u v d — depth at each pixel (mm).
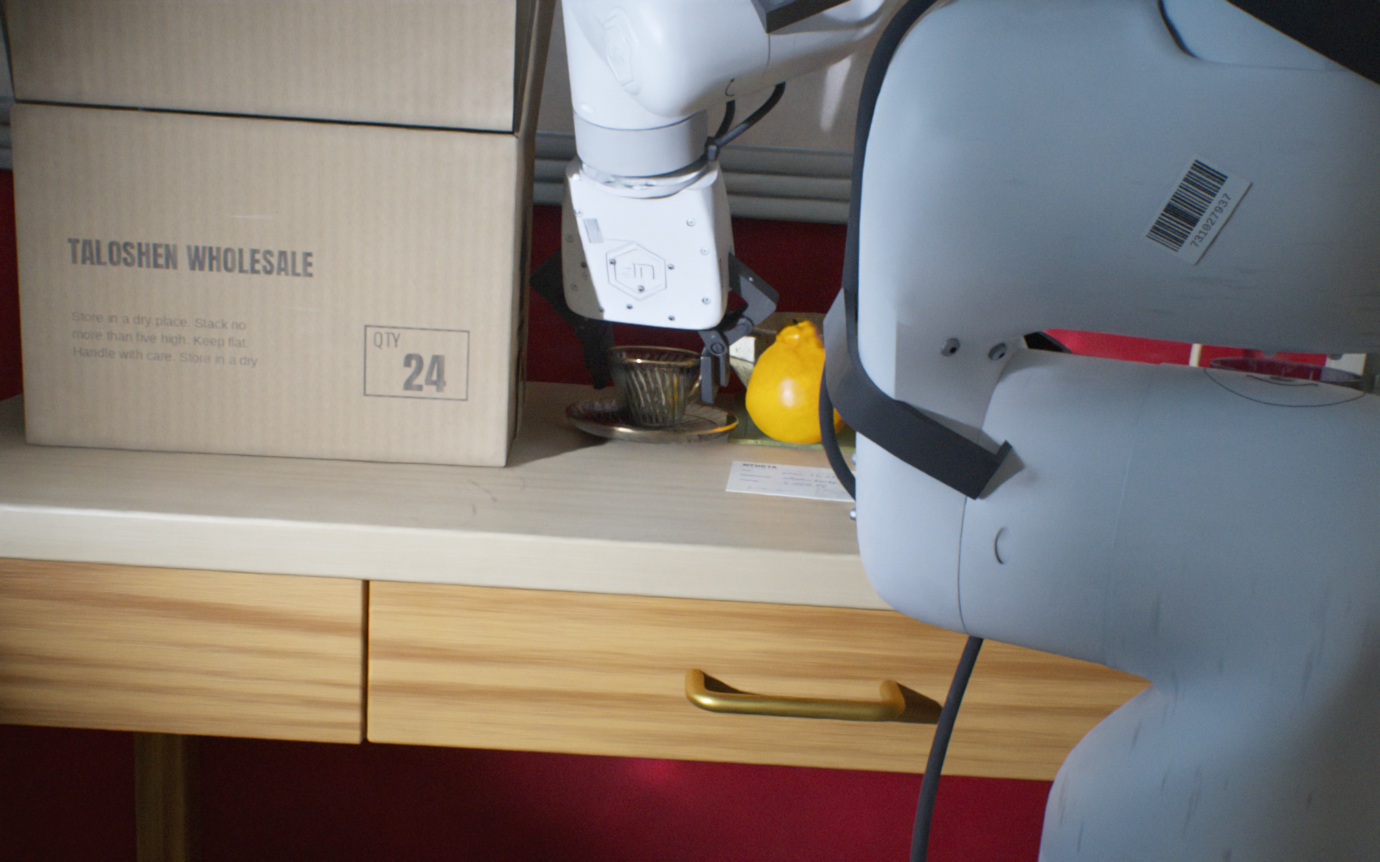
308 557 618
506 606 653
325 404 726
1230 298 319
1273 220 303
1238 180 302
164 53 677
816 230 1018
